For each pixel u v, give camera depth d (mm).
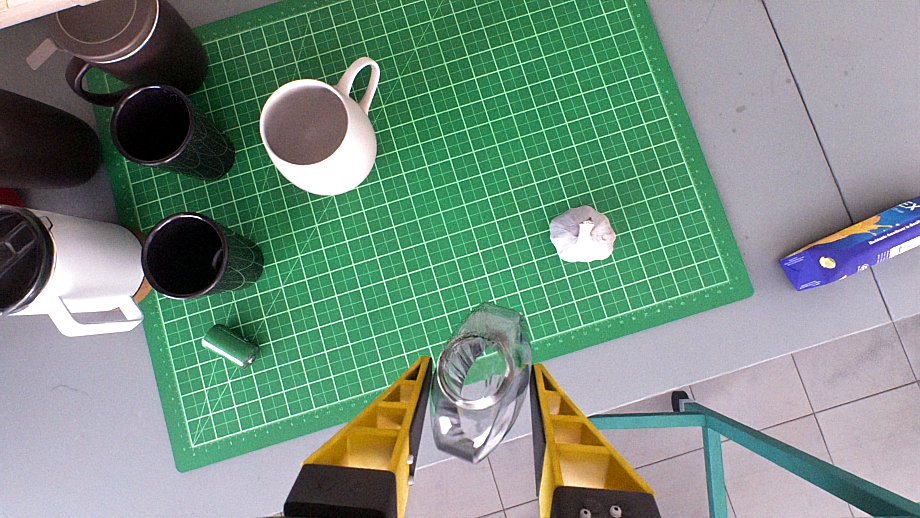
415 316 463
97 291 411
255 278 460
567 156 475
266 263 473
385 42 493
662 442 1289
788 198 468
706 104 480
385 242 472
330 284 469
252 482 455
